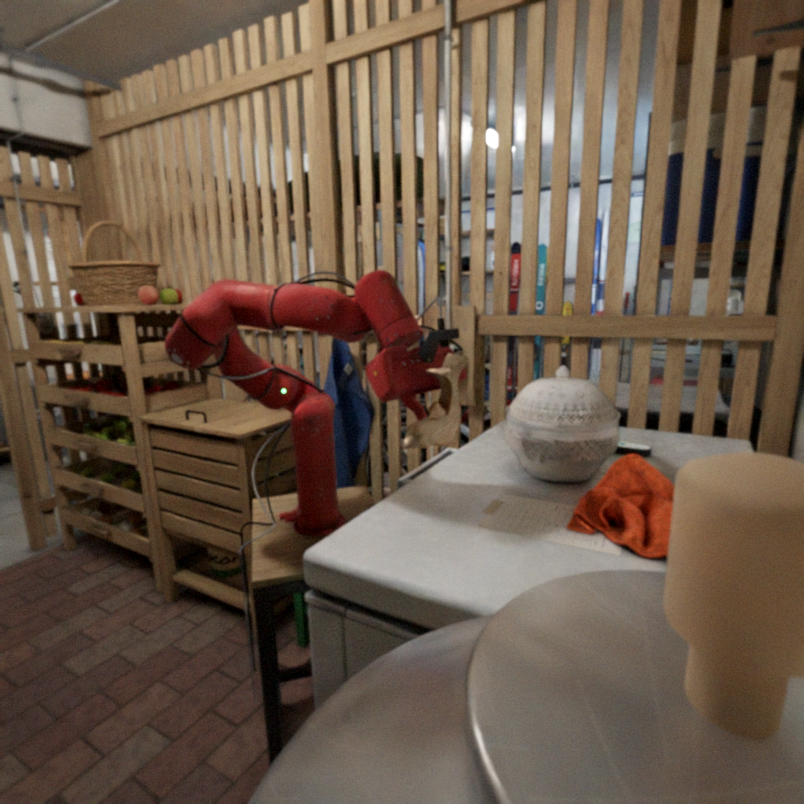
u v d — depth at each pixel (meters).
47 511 2.585
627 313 4.724
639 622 0.185
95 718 1.508
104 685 1.637
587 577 0.216
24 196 2.351
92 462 2.567
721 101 1.532
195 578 2.037
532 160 1.453
